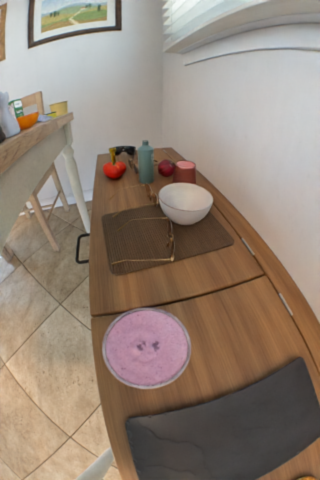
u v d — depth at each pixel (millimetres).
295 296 321
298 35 104
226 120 491
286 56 176
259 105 334
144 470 99
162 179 713
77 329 700
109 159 915
